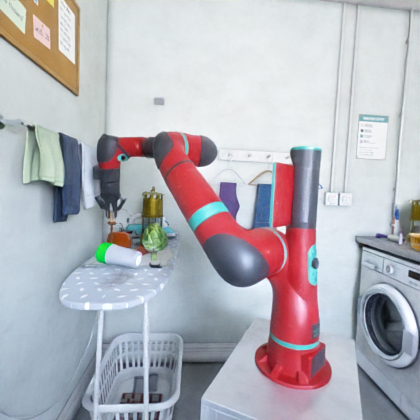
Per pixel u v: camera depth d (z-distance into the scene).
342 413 0.619
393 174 1.963
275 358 0.746
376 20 1.880
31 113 0.959
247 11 1.797
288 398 0.656
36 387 1.065
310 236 0.730
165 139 0.789
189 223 0.701
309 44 1.848
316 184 0.728
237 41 1.804
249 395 0.660
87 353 1.604
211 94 1.810
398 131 1.946
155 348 1.758
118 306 0.727
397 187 1.939
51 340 1.168
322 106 1.884
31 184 0.977
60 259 1.220
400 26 1.898
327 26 1.852
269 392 0.673
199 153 0.873
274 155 1.859
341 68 1.879
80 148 1.252
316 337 0.731
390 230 1.989
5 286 0.860
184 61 1.781
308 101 1.873
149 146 1.092
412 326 1.435
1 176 0.822
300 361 0.717
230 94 1.822
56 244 1.178
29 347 1.006
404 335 1.457
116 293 0.790
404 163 1.966
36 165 0.921
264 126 1.856
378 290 1.671
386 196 1.969
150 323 1.871
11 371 0.907
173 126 1.801
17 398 0.946
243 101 1.832
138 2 1.732
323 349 0.758
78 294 0.771
